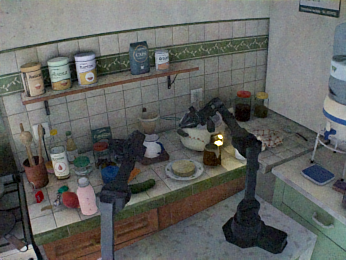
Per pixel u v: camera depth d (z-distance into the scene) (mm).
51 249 1286
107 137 1754
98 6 1541
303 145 1809
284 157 1700
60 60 1452
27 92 1429
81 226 1292
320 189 1458
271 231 1332
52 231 1242
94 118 1768
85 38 1569
